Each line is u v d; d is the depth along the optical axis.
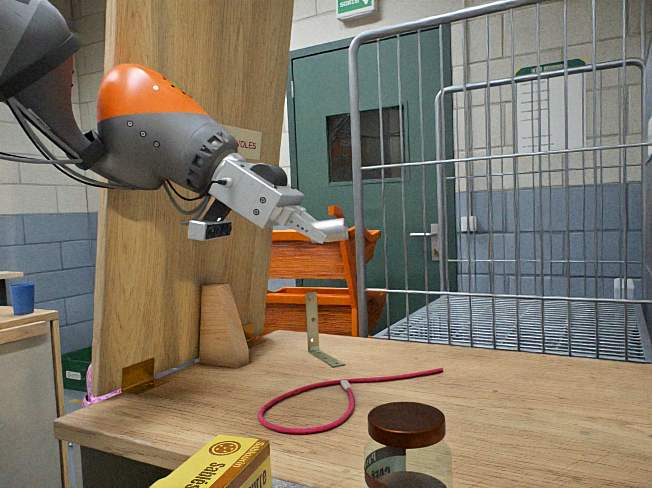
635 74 2.207
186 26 0.882
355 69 1.228
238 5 0.985
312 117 2.982
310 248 2.149
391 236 2.801
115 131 0.677
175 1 0.853
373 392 0.828
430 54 2.623
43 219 3.695
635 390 0.792
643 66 1.532
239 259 1.118
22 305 1.680
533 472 0.565
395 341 1.137
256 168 0.679
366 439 0.661
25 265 3.580
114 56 0.771
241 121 1.048
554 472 0.563
